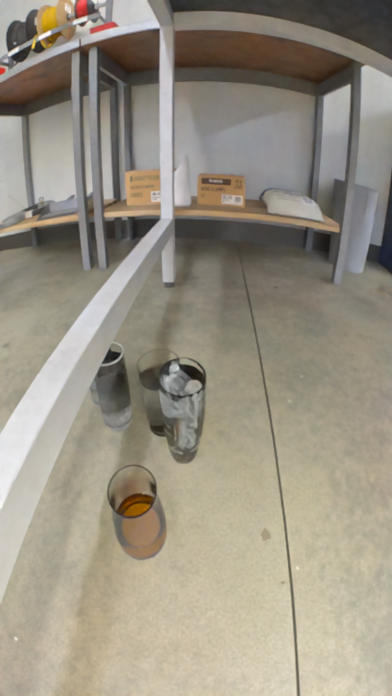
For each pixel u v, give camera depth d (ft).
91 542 1.142
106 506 1.305
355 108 2.588
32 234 5.295
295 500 1.340
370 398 1.921
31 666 0.619
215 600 0.973
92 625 0.840
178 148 4.581
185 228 5.266
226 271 3.914
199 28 2.088
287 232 5.102
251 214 3.555
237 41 2.638
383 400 1.893
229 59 3.323
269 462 1.543
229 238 5.284
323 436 1.670
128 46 2.716
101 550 1.118
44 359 2.260
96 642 0.786
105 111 4.271
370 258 5.076
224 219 5.135
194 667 0.749
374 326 2.838
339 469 1.462
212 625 0.888
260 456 1.579
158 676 0.713
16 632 0.710
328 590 0.945
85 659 0.718
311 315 2.966
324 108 3.903
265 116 4.160
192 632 0.865
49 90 3.703
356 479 1.391
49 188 4.981
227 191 3.880
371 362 2.292
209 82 3.965
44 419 0.759
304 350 2.432
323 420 1.778
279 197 3.613
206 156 4.617
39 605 0.846
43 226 5.376
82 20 2.672
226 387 2.052
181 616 0.917
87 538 1.154
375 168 4.221
